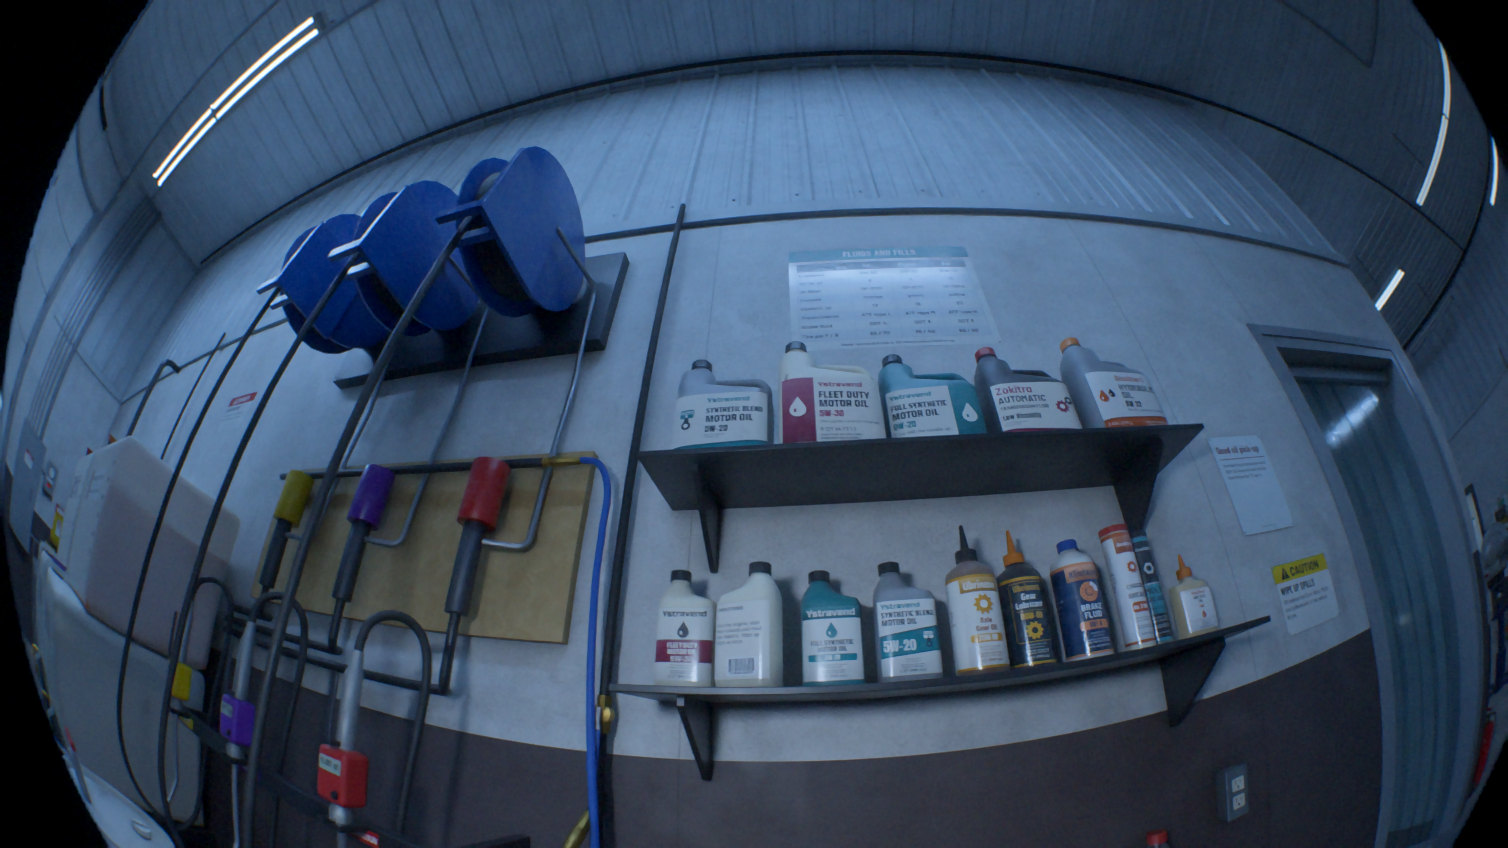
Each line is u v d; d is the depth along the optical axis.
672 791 0.778
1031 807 0.705
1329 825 0.480
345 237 1.168
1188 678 0.702
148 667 0.557
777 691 0.651
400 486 1.135
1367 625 0.705
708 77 2.508
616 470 1.136
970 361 1.219
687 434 0.968
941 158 1.775
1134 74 2.241
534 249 1.090
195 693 0.721
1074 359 0.981
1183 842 0.601
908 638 0.764
